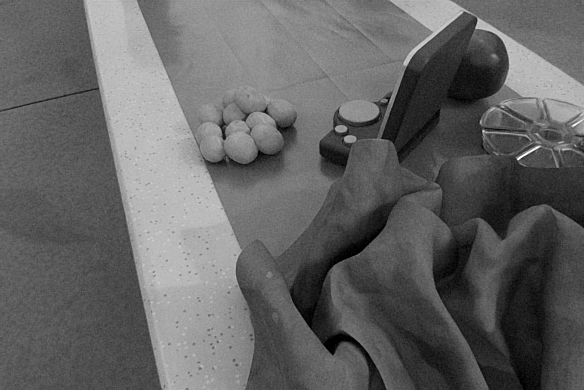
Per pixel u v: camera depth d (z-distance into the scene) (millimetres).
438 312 220
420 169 400
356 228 269
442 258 249
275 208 372
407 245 227
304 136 437
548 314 223
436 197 298
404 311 229
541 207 238
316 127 446
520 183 301
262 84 503
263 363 257
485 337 235
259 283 236
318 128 445
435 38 337
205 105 435
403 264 225
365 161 270
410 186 316
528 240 240
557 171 275
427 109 392
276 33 586
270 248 344
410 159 409
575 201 273
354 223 269
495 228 332
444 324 219
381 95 481
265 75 516
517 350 252
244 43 570
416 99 347
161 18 628
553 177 278
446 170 338
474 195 326
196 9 644
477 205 325
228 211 372
